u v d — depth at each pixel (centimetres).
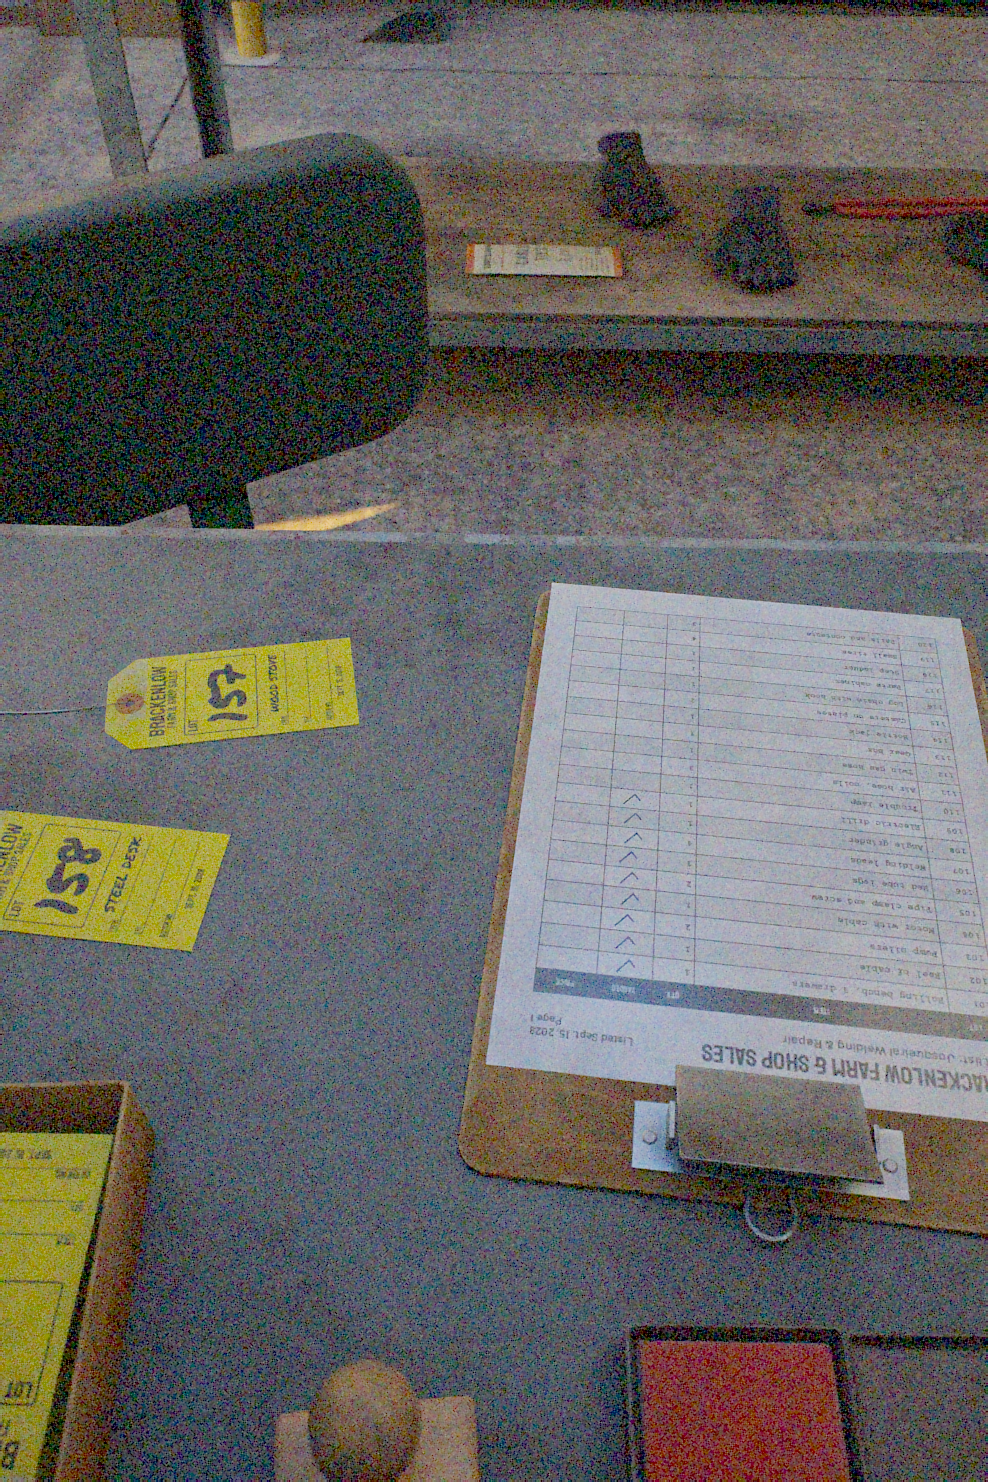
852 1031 47.5
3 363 76.9
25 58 303.3
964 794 55.5
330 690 59.5
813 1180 43.5
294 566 65.7
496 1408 38.8
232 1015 47.9
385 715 58.6
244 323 84.1
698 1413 37.6
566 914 50.9
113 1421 38.4
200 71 209.6
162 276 78.7
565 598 63.8
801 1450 37.0
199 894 51.5
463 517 186.4
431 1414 37.2
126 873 52.2
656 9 161.5
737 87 298.5
